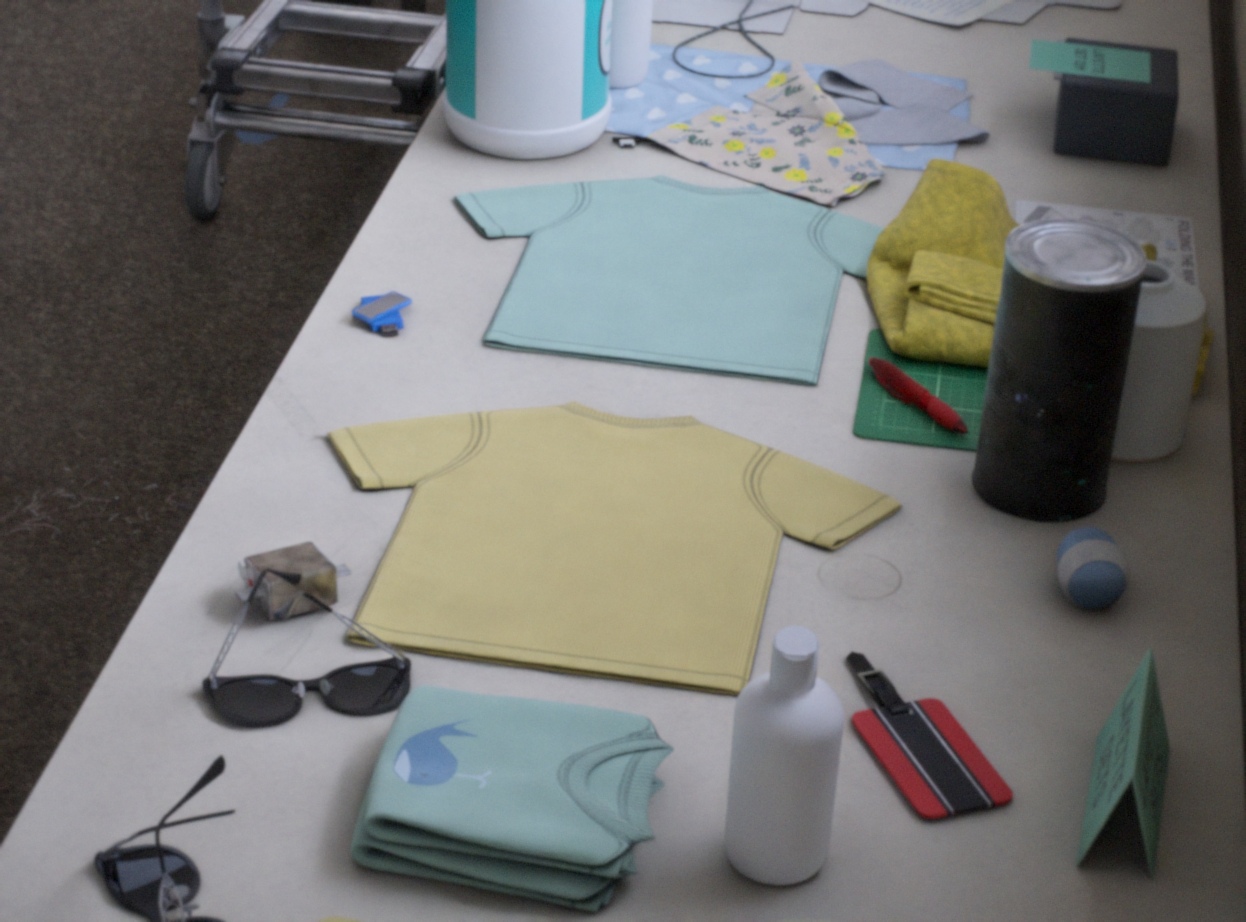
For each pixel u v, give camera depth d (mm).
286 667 1791
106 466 3417
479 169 2470
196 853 1622
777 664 1556
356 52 4611
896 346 2174
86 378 3608
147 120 4336
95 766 1690
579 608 1857
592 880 1593
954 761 1722
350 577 1886
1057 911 1608
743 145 2519
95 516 3315
